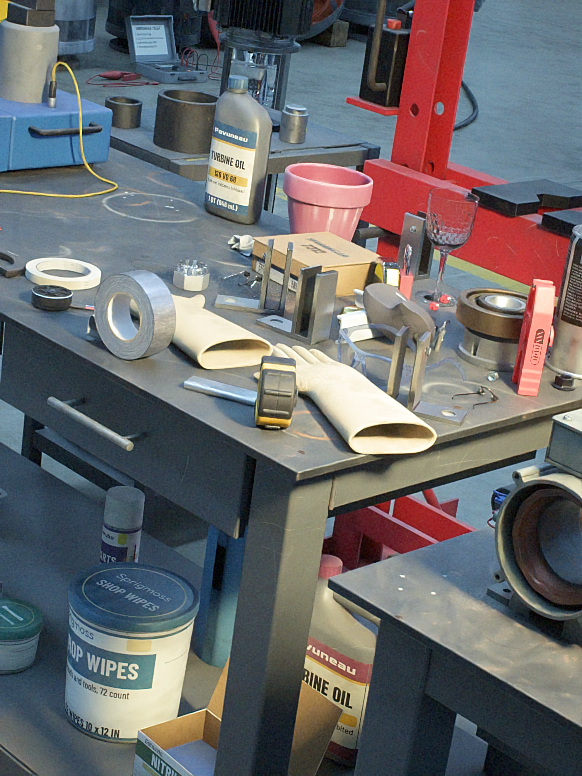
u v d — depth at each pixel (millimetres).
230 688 2215
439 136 3502
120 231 2816
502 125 8533
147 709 2659
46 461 4109
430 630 1690
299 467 2018
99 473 3712
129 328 2295
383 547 3897
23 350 2419
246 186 2922
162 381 2217
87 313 2422
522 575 1741
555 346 2451
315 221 2792
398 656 1769
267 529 2118
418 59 3413
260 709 2181
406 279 2641
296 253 2645
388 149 7702
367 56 3480
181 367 2273
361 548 3841
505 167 7676
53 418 2393
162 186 3114
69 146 3095
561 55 10809
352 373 2236
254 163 2911
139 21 8570
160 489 2248
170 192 3083
